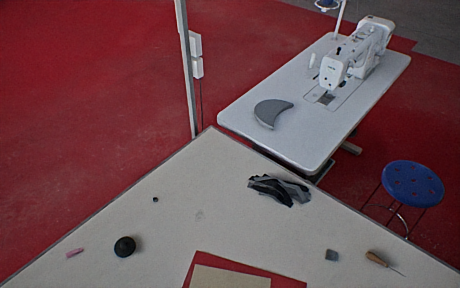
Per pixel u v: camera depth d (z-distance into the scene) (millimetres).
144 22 3983
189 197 1150
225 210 1108
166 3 4411
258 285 920
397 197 1526
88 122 2627
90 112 2720
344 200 2039
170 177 1218
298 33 3703
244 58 3318
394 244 1009
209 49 3466
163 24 3933
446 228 1886
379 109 2687
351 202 2027
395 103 2742
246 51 3422
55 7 4374
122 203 1137
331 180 2155
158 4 4390
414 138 2432
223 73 3120
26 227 1938
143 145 2424
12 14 4228
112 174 2224
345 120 1452
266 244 1016
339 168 2230
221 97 2841
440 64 3178
